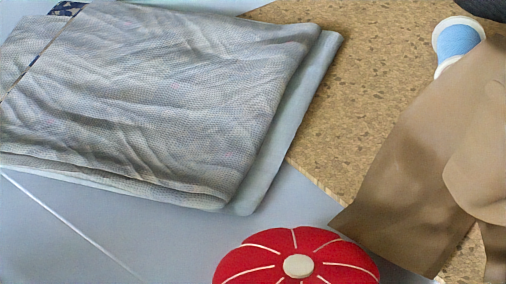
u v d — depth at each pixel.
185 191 0.634
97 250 0.612
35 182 0.648
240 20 0.759
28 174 0.653
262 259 0.565
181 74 0.711
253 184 0.644
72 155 0.643
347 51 0.752
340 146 0.679
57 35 0.745
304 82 0.707
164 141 0.667
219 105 0.689
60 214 0.630
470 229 0.631
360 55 0.750
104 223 0.626
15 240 0.614
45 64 0.718
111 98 0.695
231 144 0.660
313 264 0.564
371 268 0.576
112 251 0.610
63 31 0.746
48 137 0.661
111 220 0.628
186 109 0.689
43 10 0.779
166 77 0.710
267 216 0.637
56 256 0.607
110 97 0.696
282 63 0.707
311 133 0.687
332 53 0.739
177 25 0.750
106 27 0.750
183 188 0.627
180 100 0.695
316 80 0.712
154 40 0.737
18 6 0.781
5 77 0.713
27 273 0.596
